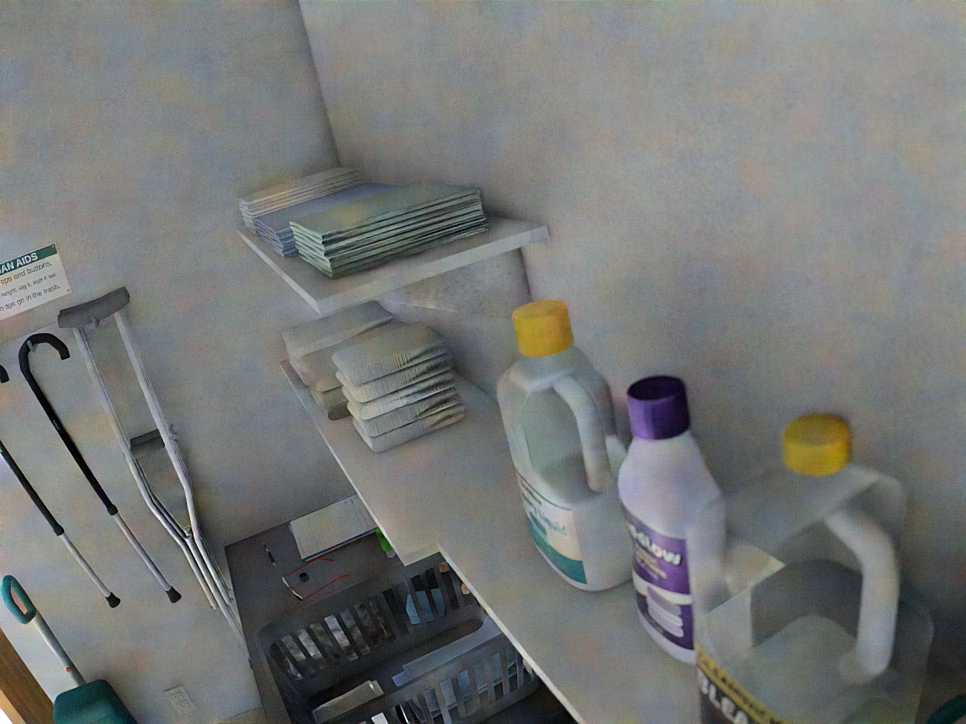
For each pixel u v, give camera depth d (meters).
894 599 0.394
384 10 1.213
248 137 1.779
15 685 1.954
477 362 1.426
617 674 0.644
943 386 0.477
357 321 1.743
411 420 1.299
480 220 0.992
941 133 0.408
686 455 0.576
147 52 1.603
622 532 0.738
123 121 1.623
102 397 1.677
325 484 2.119
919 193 0.442
